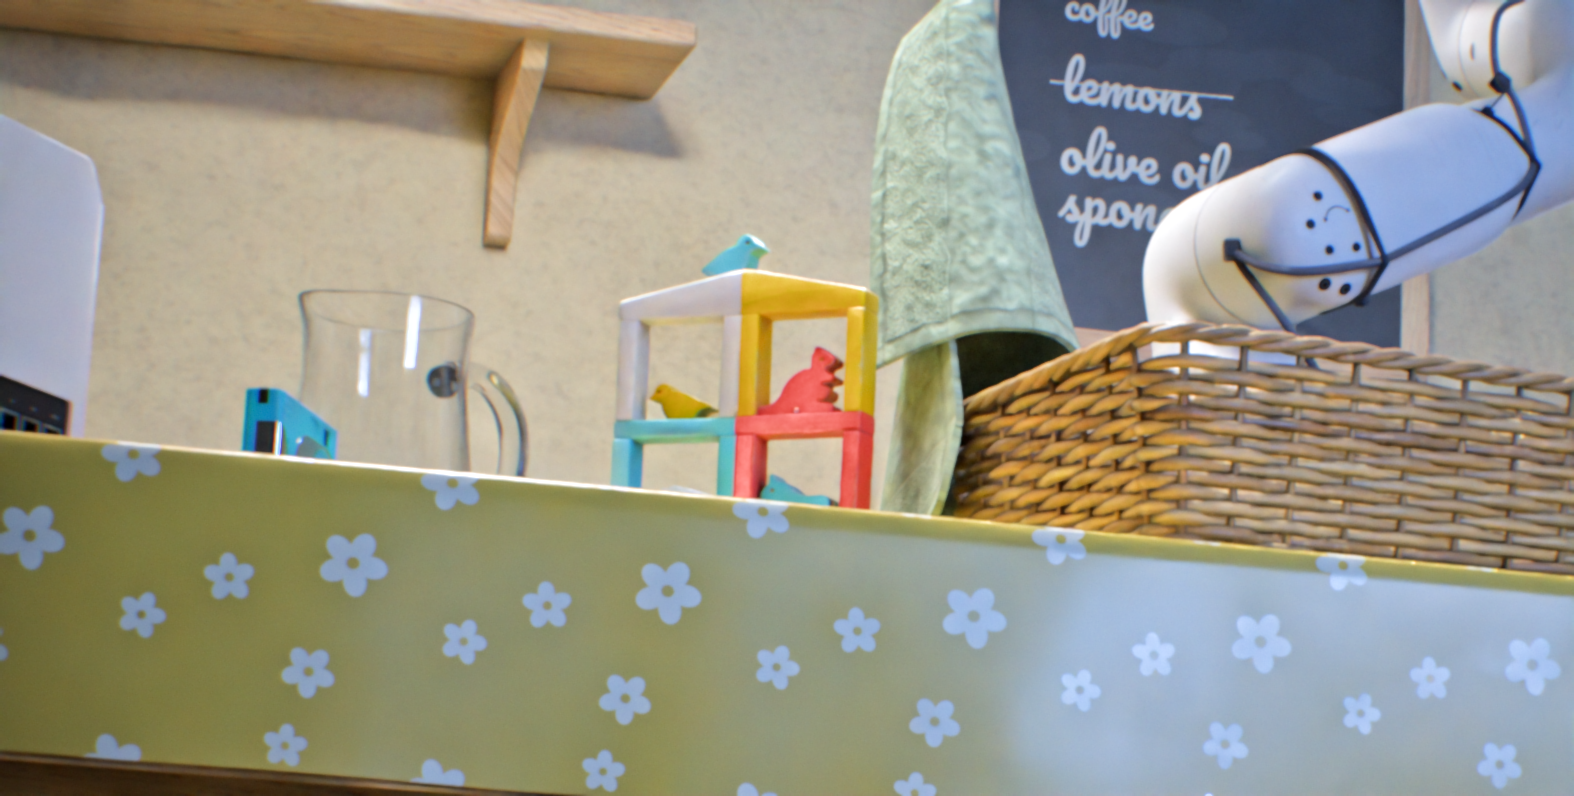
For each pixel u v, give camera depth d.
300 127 3.056
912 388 1.938
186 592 1.414
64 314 1.636
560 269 3.110
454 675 1.443
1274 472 1.718
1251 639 1.556
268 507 1.432
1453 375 1.761
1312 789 1.551
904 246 1.944
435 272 3.075
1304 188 2.086
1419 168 2.120
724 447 1.903
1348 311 3.324
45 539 1.401
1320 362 3.305
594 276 3.119
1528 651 1.597
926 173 1.952
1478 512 1.764
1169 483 1.707
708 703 1.475
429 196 3.083
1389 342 3.332
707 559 1.487
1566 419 1.784
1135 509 1.719
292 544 1.431
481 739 1.444
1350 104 3.356
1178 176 3.290
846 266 3.192
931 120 1.964
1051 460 1.813
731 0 3.194
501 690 1.451
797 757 1.483
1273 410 1.720
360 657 1.430
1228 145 3.310
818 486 3.154
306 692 1.419
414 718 1.433
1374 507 1.742
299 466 1.442
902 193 1.959
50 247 1.625
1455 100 3.405
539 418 3.086
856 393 1.882
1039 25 3.269
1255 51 3.333
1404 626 1.580
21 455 1.406
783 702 1.485
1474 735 1.582
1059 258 3.242
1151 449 1.711
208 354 3.004
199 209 3.019
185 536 1.420
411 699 1.434
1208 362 1.706
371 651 1.432
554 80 3.104
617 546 1.477
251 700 1.411
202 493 1.426
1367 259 2.089
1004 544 1.529
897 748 1.496
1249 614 1.558
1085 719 1.520
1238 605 1.557
